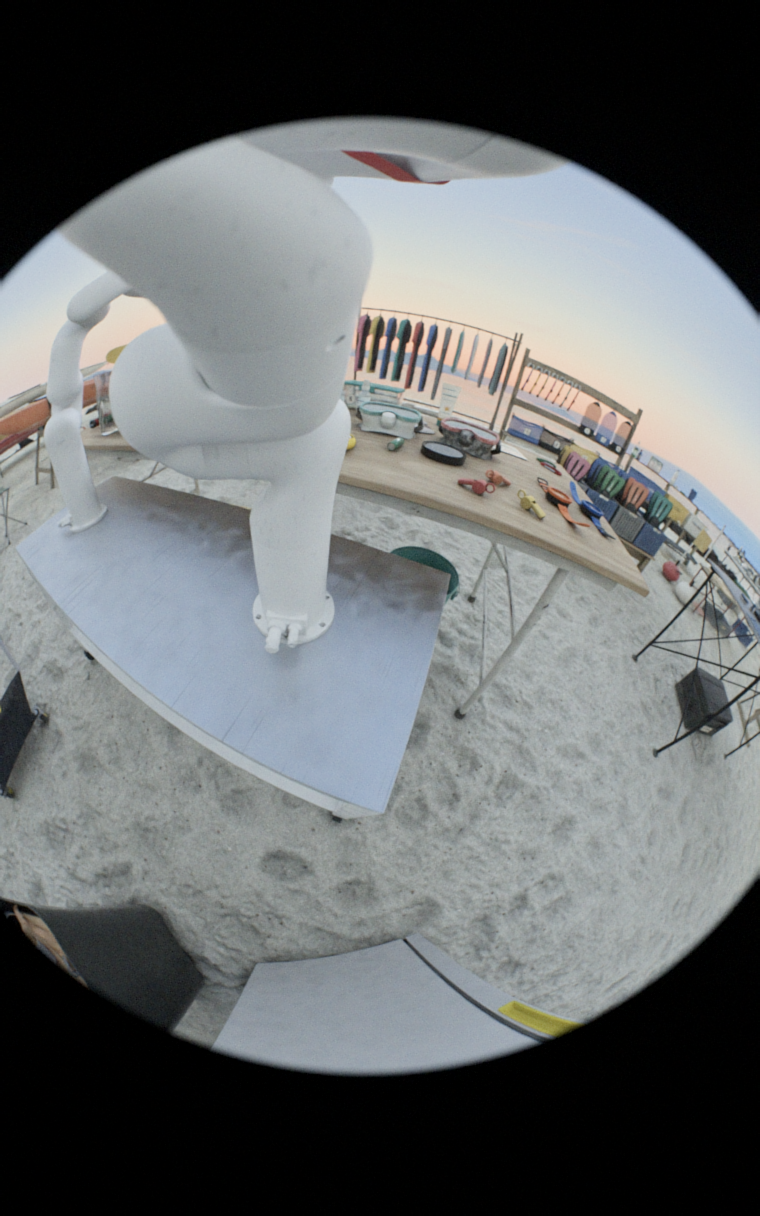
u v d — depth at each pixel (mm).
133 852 432
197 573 468
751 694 1092
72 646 825
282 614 379
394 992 163
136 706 762
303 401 127
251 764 572
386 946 369
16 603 842
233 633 398
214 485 1841
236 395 109
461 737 893
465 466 563
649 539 1675
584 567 426
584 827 636
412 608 486
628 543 1767
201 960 236
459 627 1243
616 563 403
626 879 421
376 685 379
